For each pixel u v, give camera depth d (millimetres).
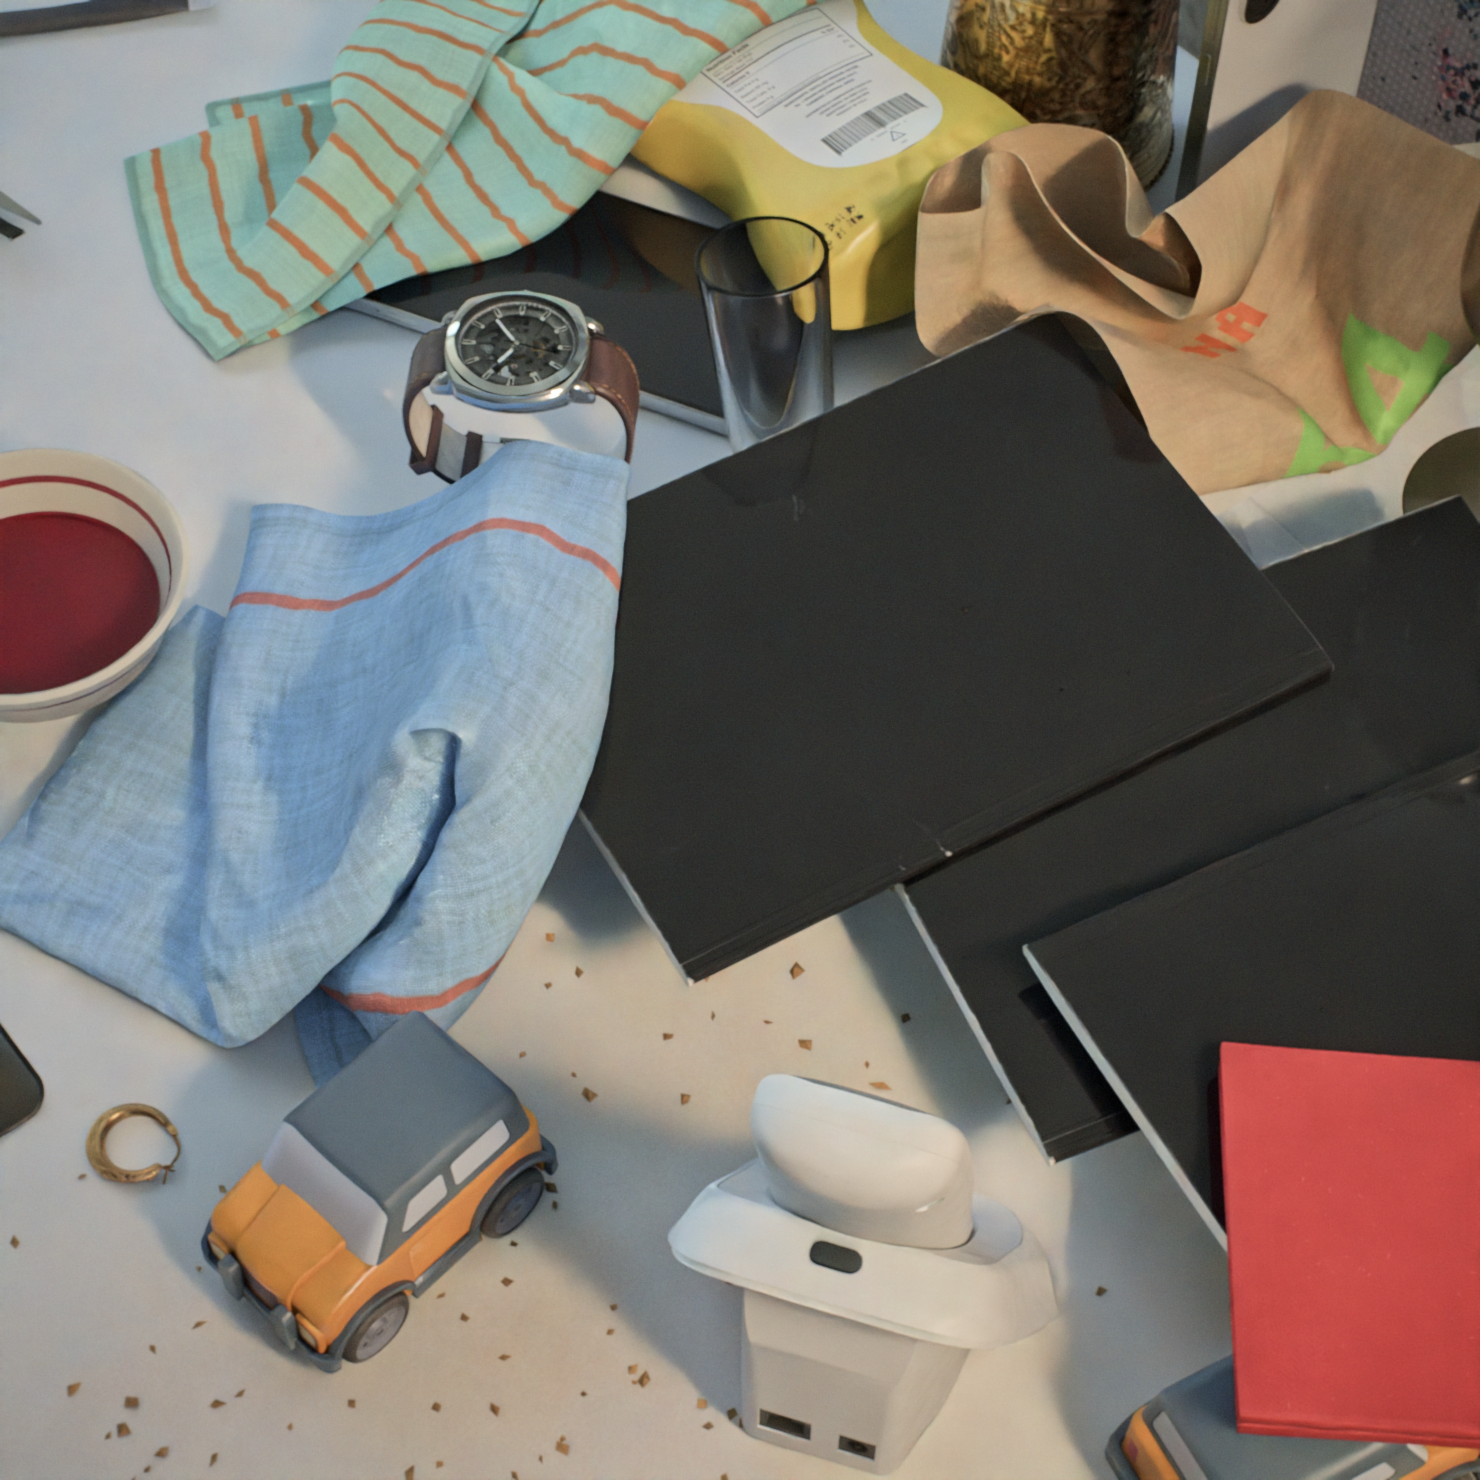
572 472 880
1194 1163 758
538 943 862
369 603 887
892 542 880
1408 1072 766
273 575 908
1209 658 860
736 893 814
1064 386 913
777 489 890
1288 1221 738
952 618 866
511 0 1077
